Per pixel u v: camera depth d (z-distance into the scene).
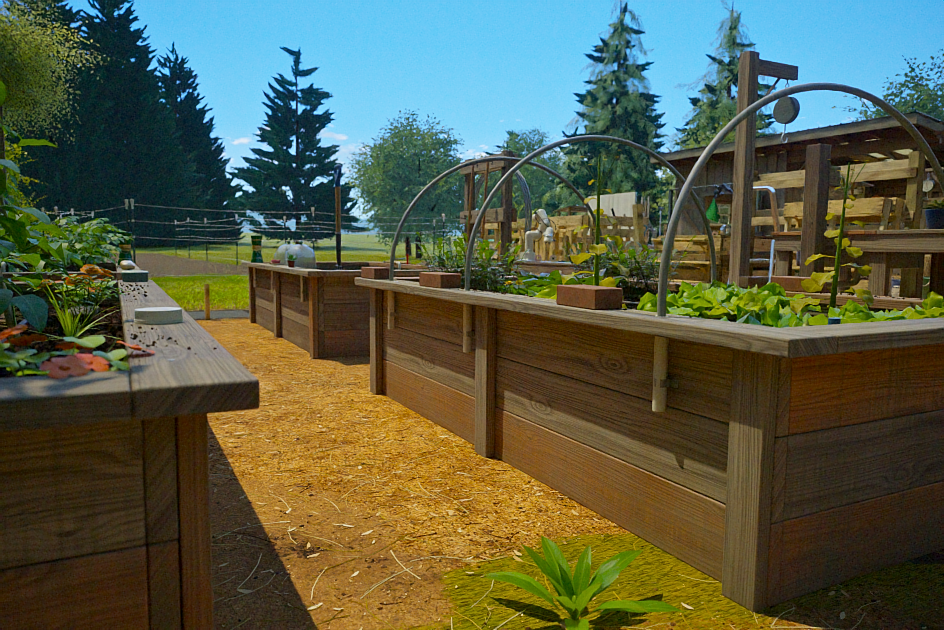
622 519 1.871
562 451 2.114
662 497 1.729
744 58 4.379
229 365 0.936
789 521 1.469
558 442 2.131
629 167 42.740
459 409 2.744
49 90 13.084
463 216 7.920
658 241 8.261
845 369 1.508
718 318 2.554
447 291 2.592
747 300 2.193
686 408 1.647
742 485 1.454
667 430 1.707
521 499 2.075
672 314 1.735
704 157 1.692
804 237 3.785
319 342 4.628
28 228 1.564
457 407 2.760
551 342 2.149
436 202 38.085
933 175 9.845
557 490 2.146
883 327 1.492
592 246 2.164
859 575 1.602
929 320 1.655
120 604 0.878
